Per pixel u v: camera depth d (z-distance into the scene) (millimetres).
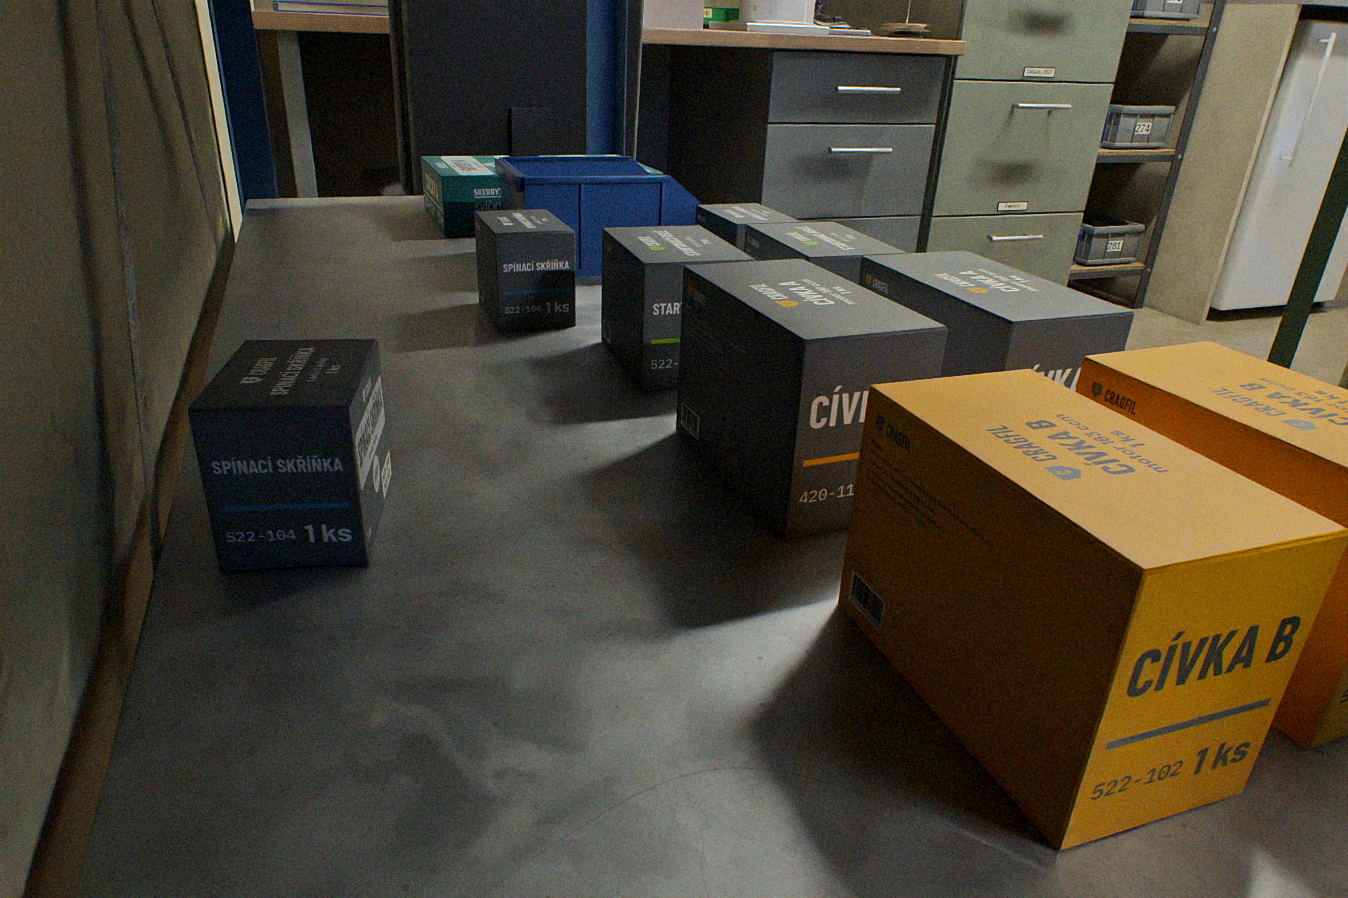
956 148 2097
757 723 259
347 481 309
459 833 220
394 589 312
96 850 212
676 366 486
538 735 251
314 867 210
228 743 244
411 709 259
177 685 264
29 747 232
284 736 247
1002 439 245
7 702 222
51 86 327
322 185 2171
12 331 257
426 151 1497
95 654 296
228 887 204
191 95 724
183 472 383
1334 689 249
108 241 385
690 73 2227
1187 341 2577
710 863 215
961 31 1981
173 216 562
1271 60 2431
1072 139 2200
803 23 1854
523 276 559
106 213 387
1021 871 217
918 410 262
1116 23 2107
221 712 254
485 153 1538
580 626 297
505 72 1487
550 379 499
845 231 550
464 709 260
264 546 315
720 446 395
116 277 391
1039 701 222
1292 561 204
